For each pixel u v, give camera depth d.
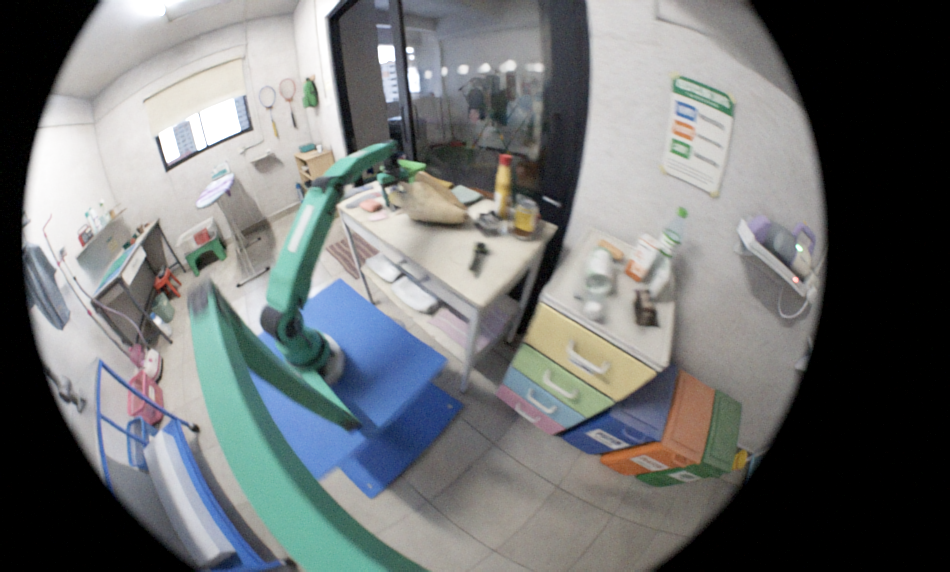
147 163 1.181
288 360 0.460
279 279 0.435
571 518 0.309
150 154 1.178
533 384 0.624
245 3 0.938
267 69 1.832
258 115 2.032
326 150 2.272
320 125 2.223
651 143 0.406
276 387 0.203
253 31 1.432
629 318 0.370
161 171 1.370
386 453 0.723
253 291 1.639
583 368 0.431
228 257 2.105
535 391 0.629
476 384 1.001
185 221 1.805
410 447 0.748
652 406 0.351
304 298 0.456
